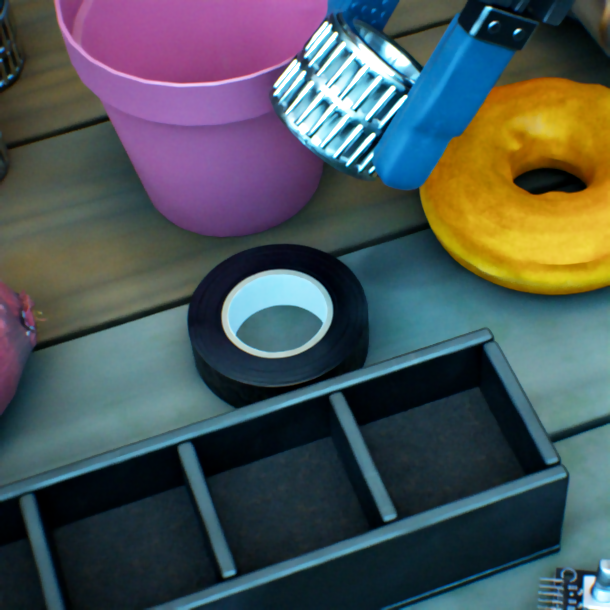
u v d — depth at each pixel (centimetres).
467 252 54.9
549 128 57.7
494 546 47.2
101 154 62.3
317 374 52.1
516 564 48.8
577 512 50.2
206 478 49.0
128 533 47.9
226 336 53.4
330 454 49.4
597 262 53.7
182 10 59.7
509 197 54.7
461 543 46.2
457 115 44.9
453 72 43.7
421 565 46.4
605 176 55.6
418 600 48.2
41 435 53.3
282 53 60.7
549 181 60.0
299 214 59.5
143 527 48.0
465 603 48.3
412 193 60.0
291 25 59.4
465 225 54.6
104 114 63.9
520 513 46.1
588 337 54.9
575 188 59.7
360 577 45.5
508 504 45.4
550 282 54.0
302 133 46.0
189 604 43.3
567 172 60.3
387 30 66.3
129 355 55.4
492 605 48.2
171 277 57.8
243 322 56.2
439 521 44.7
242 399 53.0
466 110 44.9
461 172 55.6
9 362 50.6
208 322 53.8
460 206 54.8
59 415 53.9
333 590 45.5
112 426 53.4
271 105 51.6
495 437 49.5
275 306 56.6
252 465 49.3
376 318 56.0
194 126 52.2
